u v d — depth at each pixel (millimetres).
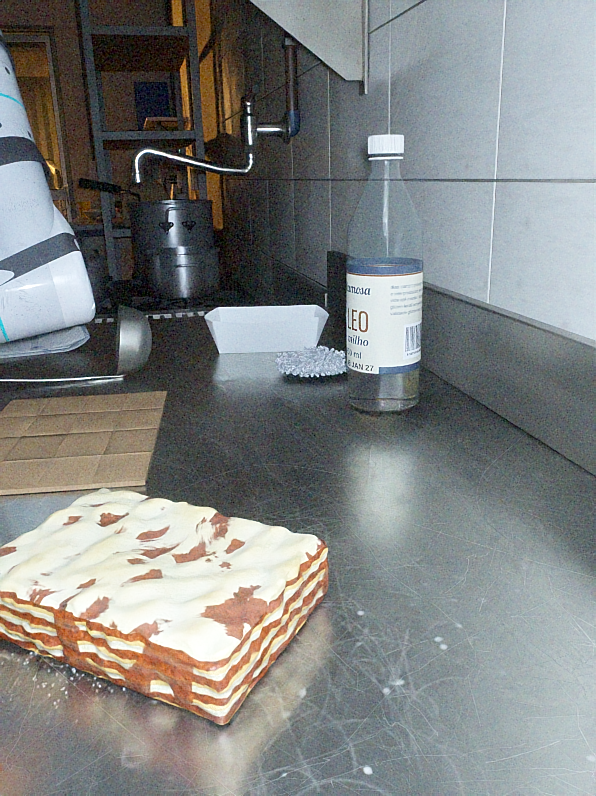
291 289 1540
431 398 728
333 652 346
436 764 279
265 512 492
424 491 517
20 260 668
